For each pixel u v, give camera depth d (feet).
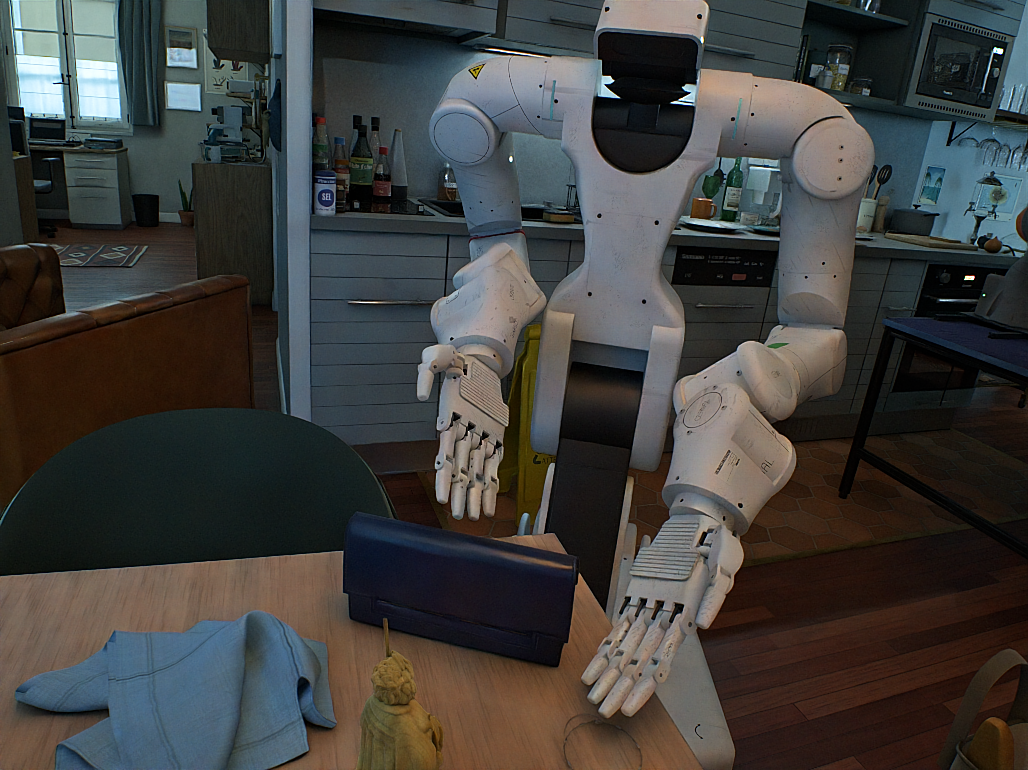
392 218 6.759
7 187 12.521
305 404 7.173
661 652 1.670
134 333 5.084
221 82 22.385
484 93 2.811
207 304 5.804
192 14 21.415
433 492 7.678
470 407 2.209
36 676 1.606
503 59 2.813
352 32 7.939
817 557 7.143
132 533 3.058
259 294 14.278
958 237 12.444
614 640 1.827
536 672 1.876
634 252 2.959
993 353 6.676
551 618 1.821
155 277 15.791
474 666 1.876
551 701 1.782
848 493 8.463
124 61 21.051
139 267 16.600
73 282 14.719
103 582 2.036
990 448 10.569
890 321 7.673
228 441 3.211
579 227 7.521
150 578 2.079
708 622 1.545
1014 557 7.475
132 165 22.375
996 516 8.388
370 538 1.863
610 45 2.590
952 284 9.740
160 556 3.134
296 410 7.163
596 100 2.823
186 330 5.619
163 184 22.897
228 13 12.285
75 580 2.029
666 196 2.828
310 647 1.843
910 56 9.463
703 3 2.523
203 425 3.176
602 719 1.740
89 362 4.728
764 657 5.614
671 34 2.475
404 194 8.397
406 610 1.924
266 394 9.864
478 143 2.961
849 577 6.838
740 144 2.705
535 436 3.373
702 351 8.631
